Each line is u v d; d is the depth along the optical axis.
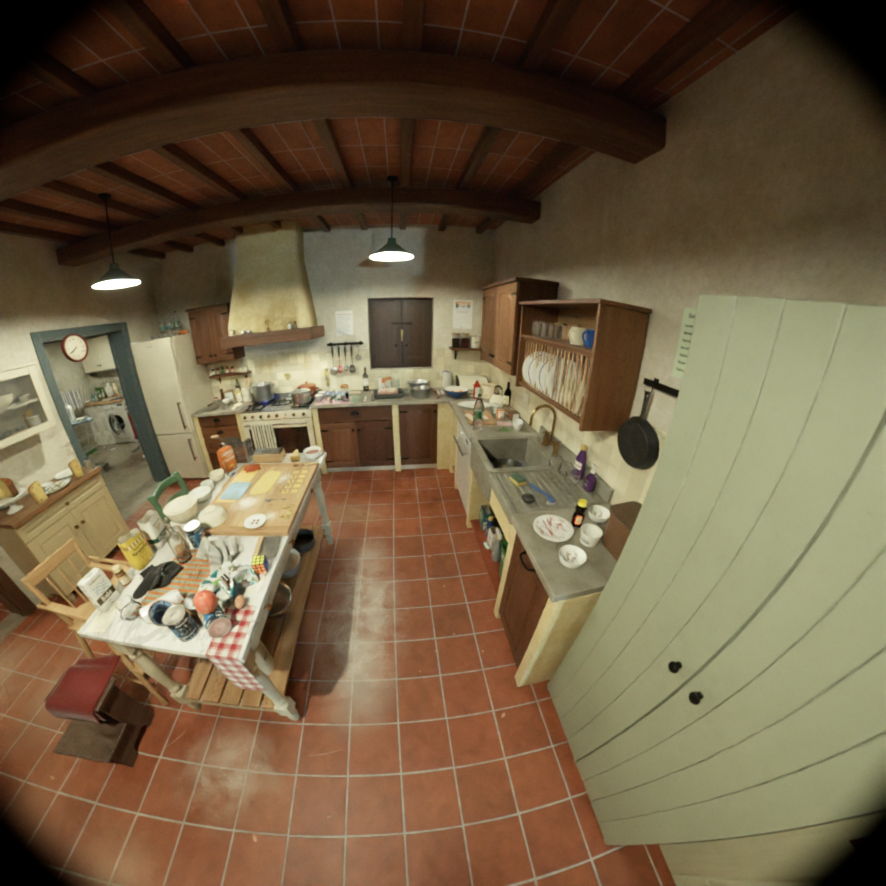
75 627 0.867
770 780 0.283
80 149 0.549
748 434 0.456
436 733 1.179
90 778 0.637
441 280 3.294
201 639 0.781
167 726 0.966
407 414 3.374
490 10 0.478
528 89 0.696
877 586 0.216
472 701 1.338
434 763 1.043
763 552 0.414
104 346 3.697
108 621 0.734
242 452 1.957
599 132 0.824
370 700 1.323
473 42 0.606
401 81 0.654
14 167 0.467
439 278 3.281
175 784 0.752
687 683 0.543
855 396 0.256
